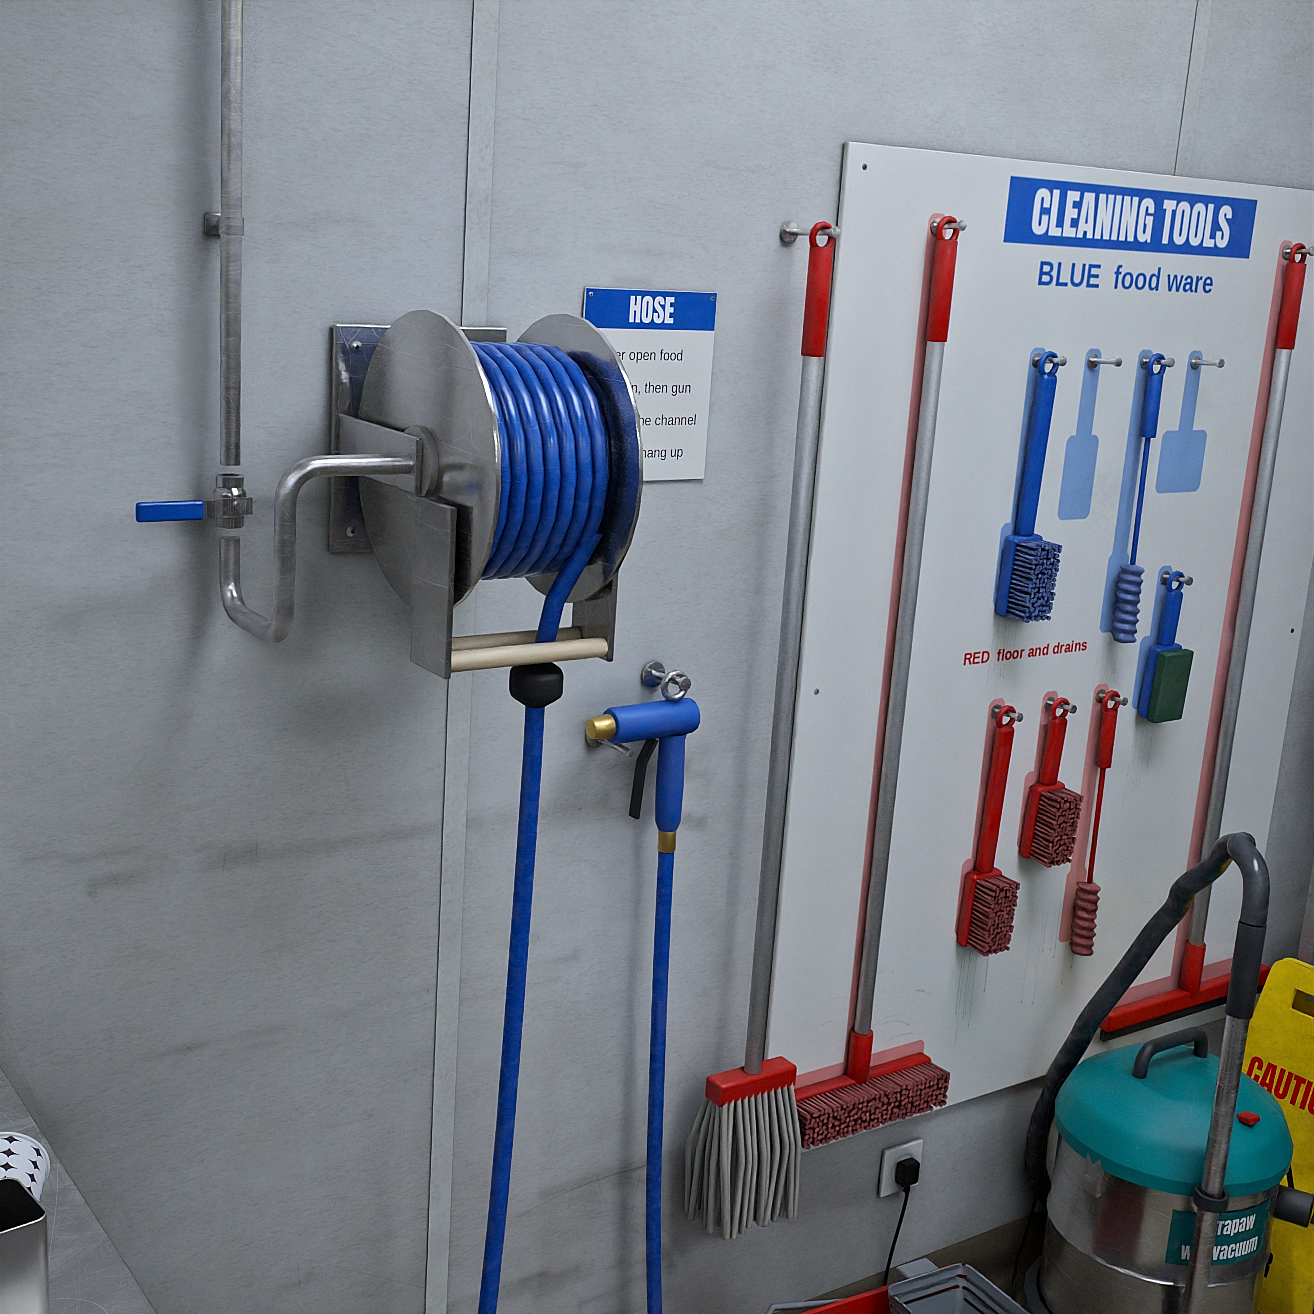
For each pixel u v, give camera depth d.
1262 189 2.767
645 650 2.302
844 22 2.241
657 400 2.211
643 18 2.073
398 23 1.902
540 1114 2.392
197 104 1.800
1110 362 2.606
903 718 2.548
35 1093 1.961
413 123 1.939
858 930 2.647
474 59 1.960
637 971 2.430
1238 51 2.676
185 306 1.843
